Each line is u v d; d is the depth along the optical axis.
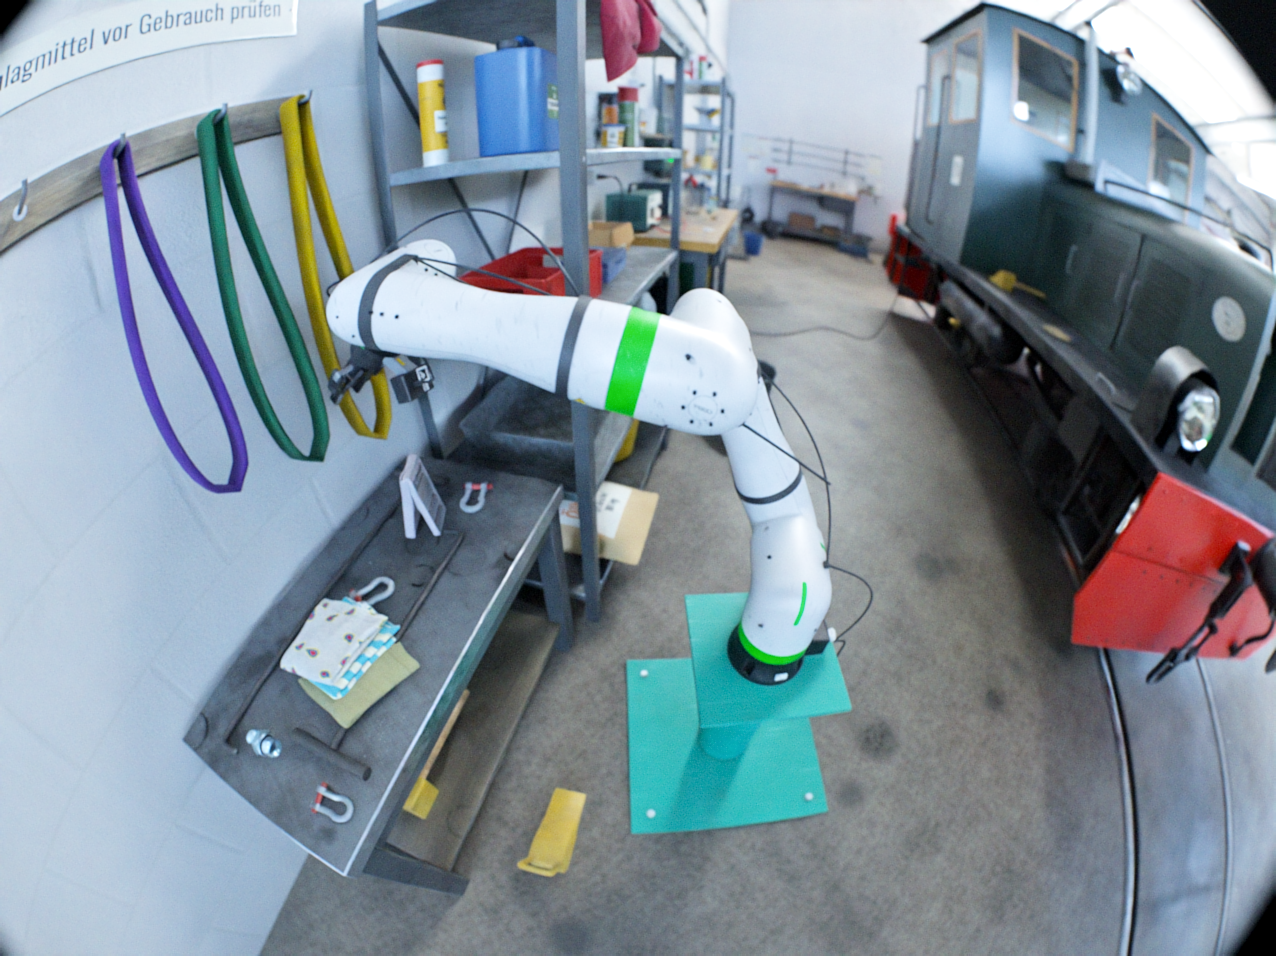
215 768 0.514
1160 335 0.941
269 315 0.668
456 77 0.874
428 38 0.719
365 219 0.814
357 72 0.606
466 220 1.151
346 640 0.702
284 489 0.798
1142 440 0.804
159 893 0.390
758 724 0.996
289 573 0.839
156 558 0.525
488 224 1.257
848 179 5.947
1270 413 0.439
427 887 0.687
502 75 0.629
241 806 0.679
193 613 0.605
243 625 0.724
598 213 2.056
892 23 3.843
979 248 2.125
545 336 0.490
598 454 1.272
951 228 2.307
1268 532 0.479
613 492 1.605
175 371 0.511
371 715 0.633
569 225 0.748
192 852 0.515
